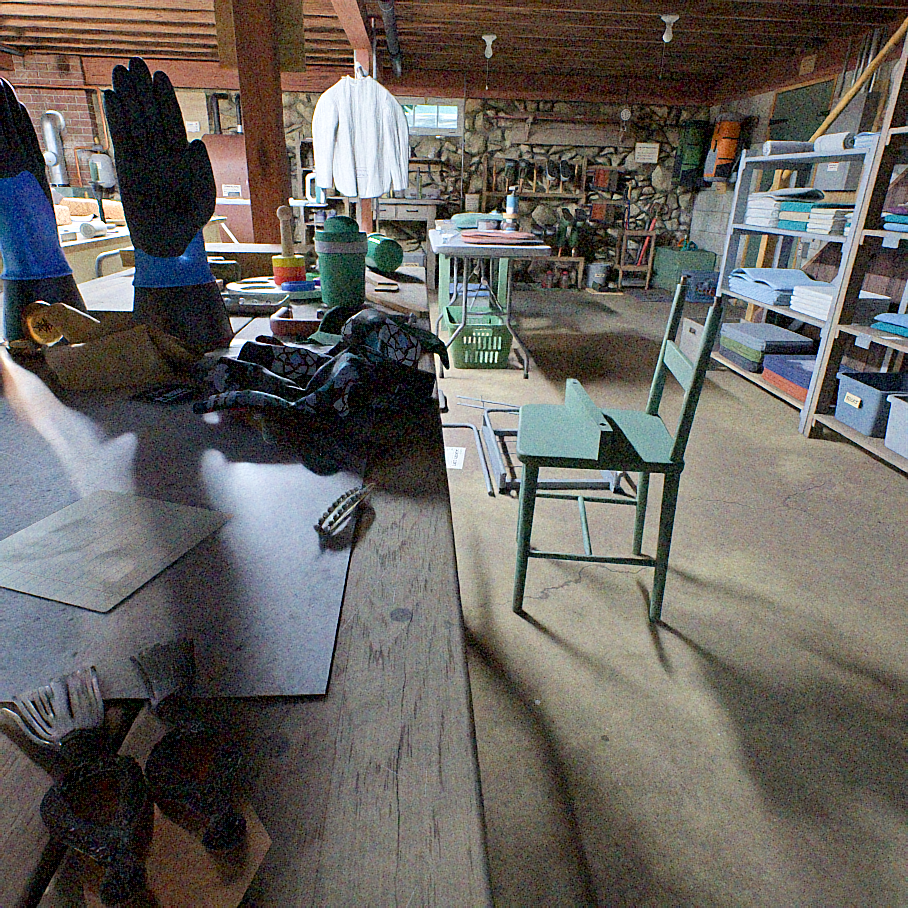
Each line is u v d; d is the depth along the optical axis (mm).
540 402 3273
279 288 1187
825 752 1263
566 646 1536
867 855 1068
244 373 586
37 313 733
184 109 6358
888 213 2651
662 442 1563
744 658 1512
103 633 301
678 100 6604
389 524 406
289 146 6640
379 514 418
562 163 6629
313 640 300
